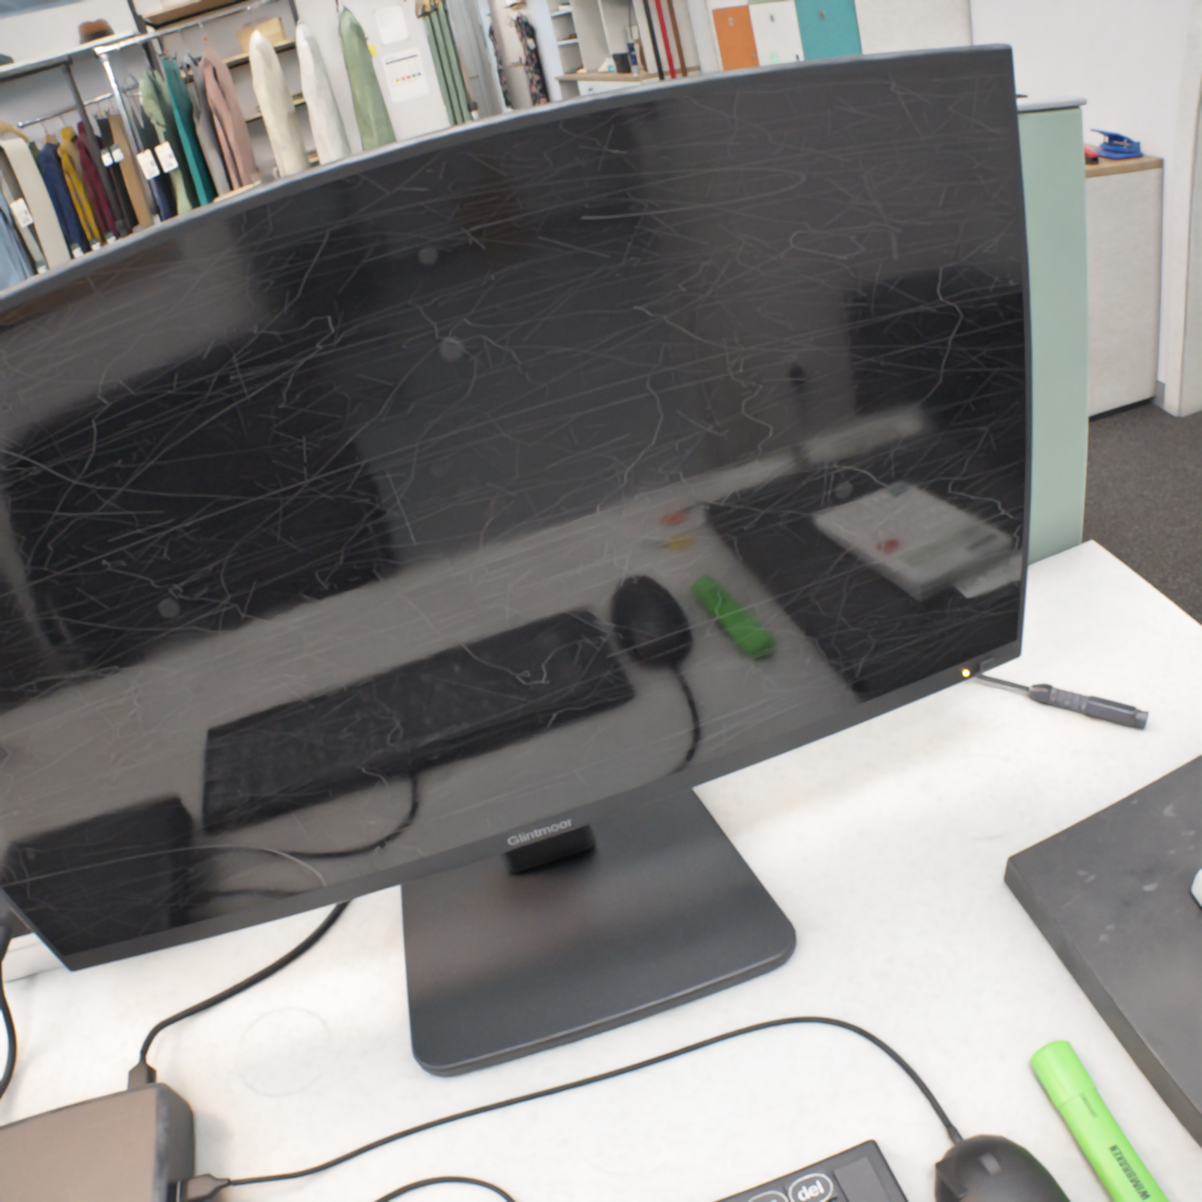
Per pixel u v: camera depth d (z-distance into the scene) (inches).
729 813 25.01
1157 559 74.79
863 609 19.46
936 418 17.54
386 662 16.91
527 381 15.00
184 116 106.52
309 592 15.77
